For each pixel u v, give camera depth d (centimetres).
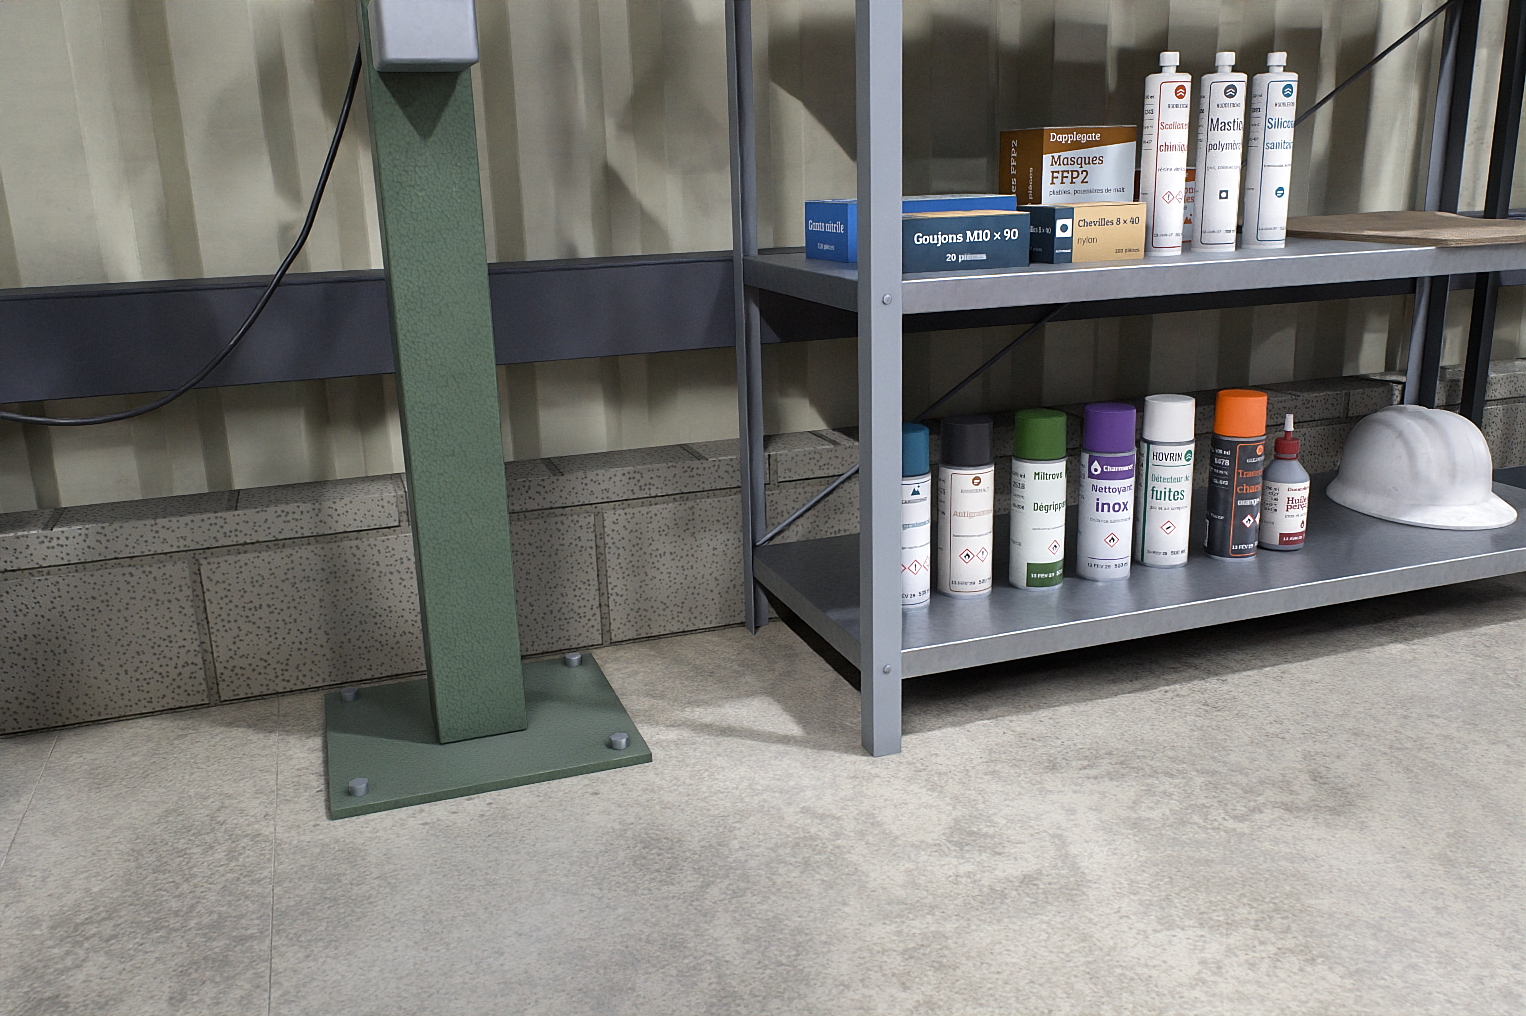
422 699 156.2
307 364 152.7
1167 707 150.8
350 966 106.2
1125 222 143.6
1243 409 159.7
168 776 140.7
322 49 158.1
